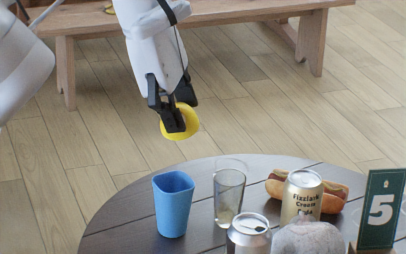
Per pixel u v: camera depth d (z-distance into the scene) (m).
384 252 1.297
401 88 4.363
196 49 4.704
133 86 4.242
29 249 3.005
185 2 1.093
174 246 1.349
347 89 4.323
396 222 1.283
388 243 1.302
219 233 1.386
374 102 4.201
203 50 4.696
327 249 1.207
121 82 4.278
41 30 3.695
